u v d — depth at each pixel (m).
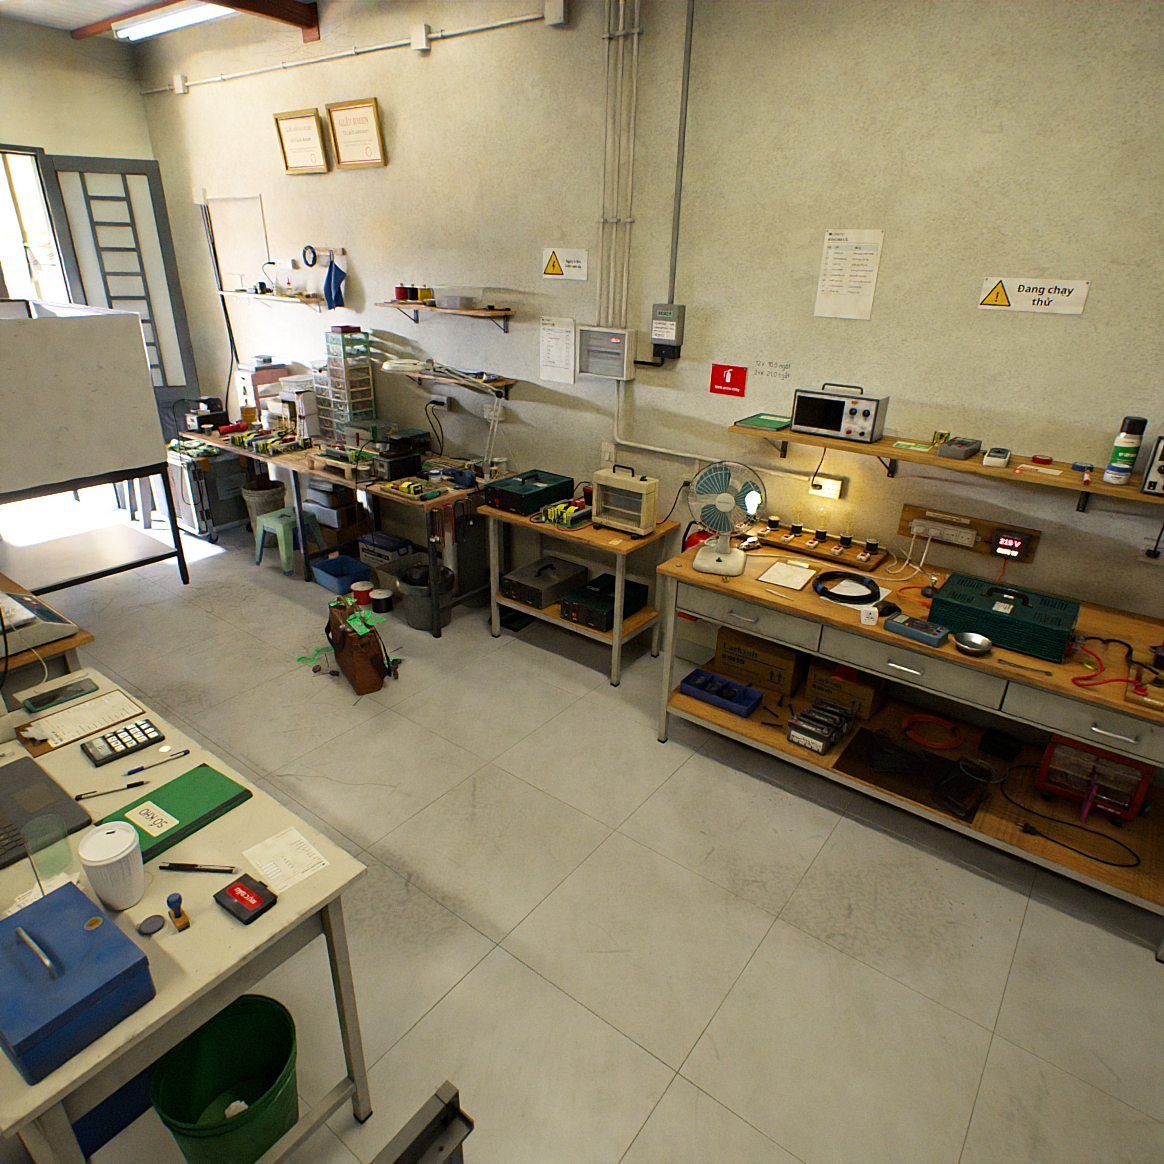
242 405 4.725
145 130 5.053
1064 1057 1.898
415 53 3.544
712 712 2.930
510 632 3.929
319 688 3.392
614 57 2.971
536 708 3.285
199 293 5.318
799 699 3.030
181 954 1.251
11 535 4.411
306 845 1.483
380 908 2.275
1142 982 2.101
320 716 3.192
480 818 2.644
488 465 3.748
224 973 1.228
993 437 2.586
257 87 4.280
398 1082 1.804
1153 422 2.309
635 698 3.376
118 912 1.326
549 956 2.135
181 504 4.849
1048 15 2.162
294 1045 1.613
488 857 2.476
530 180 3.381
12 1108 1.024
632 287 3.241
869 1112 1.765
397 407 4.418
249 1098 1.759
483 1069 1.837
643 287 3.210
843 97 2.537
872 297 2.675
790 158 2.697
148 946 1.264
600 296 3.327
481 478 3.870
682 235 3.032
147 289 5.040
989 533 2.677
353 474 3.883
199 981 1.206
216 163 4.730
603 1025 1.948
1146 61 2.070
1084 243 2.274
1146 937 2.242
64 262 4.831
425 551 4.549
